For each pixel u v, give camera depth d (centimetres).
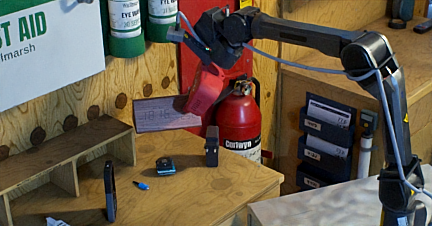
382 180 131.7
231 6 189.9
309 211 149.5
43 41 131.3
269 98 220.8
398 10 250.9
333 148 214.8
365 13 247.1
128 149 166.2
